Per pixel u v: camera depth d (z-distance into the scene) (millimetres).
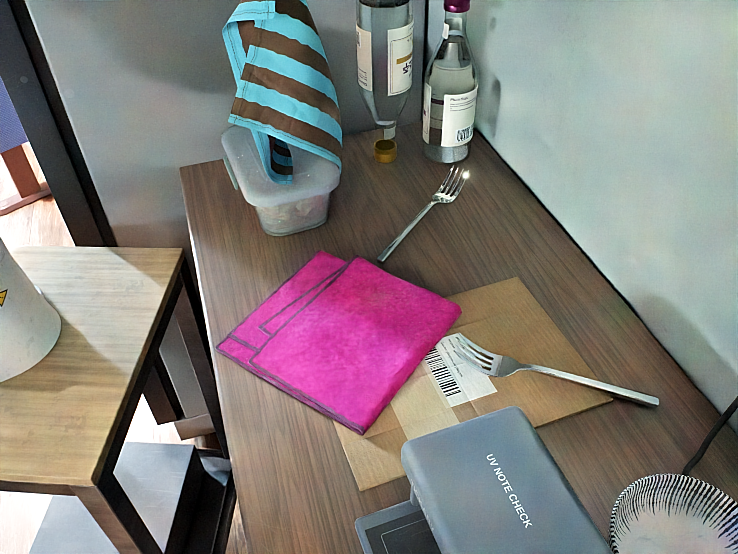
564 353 583
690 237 530
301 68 621
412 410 542
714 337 529
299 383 562
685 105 500
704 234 513
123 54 858
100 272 904
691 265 537
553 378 563
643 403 540
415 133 882
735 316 500
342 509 482
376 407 533
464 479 385
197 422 1448
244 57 610
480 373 569
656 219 567
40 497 1409
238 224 742
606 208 638
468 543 356
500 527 363
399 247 705
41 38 811
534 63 705
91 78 866
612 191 622
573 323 616
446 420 534
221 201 776
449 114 765
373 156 841
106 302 859
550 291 649
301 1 596
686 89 495
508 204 758
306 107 640
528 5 688
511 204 758
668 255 563
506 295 640
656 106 533
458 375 568
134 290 876
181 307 984
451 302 616
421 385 561
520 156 789
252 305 644
